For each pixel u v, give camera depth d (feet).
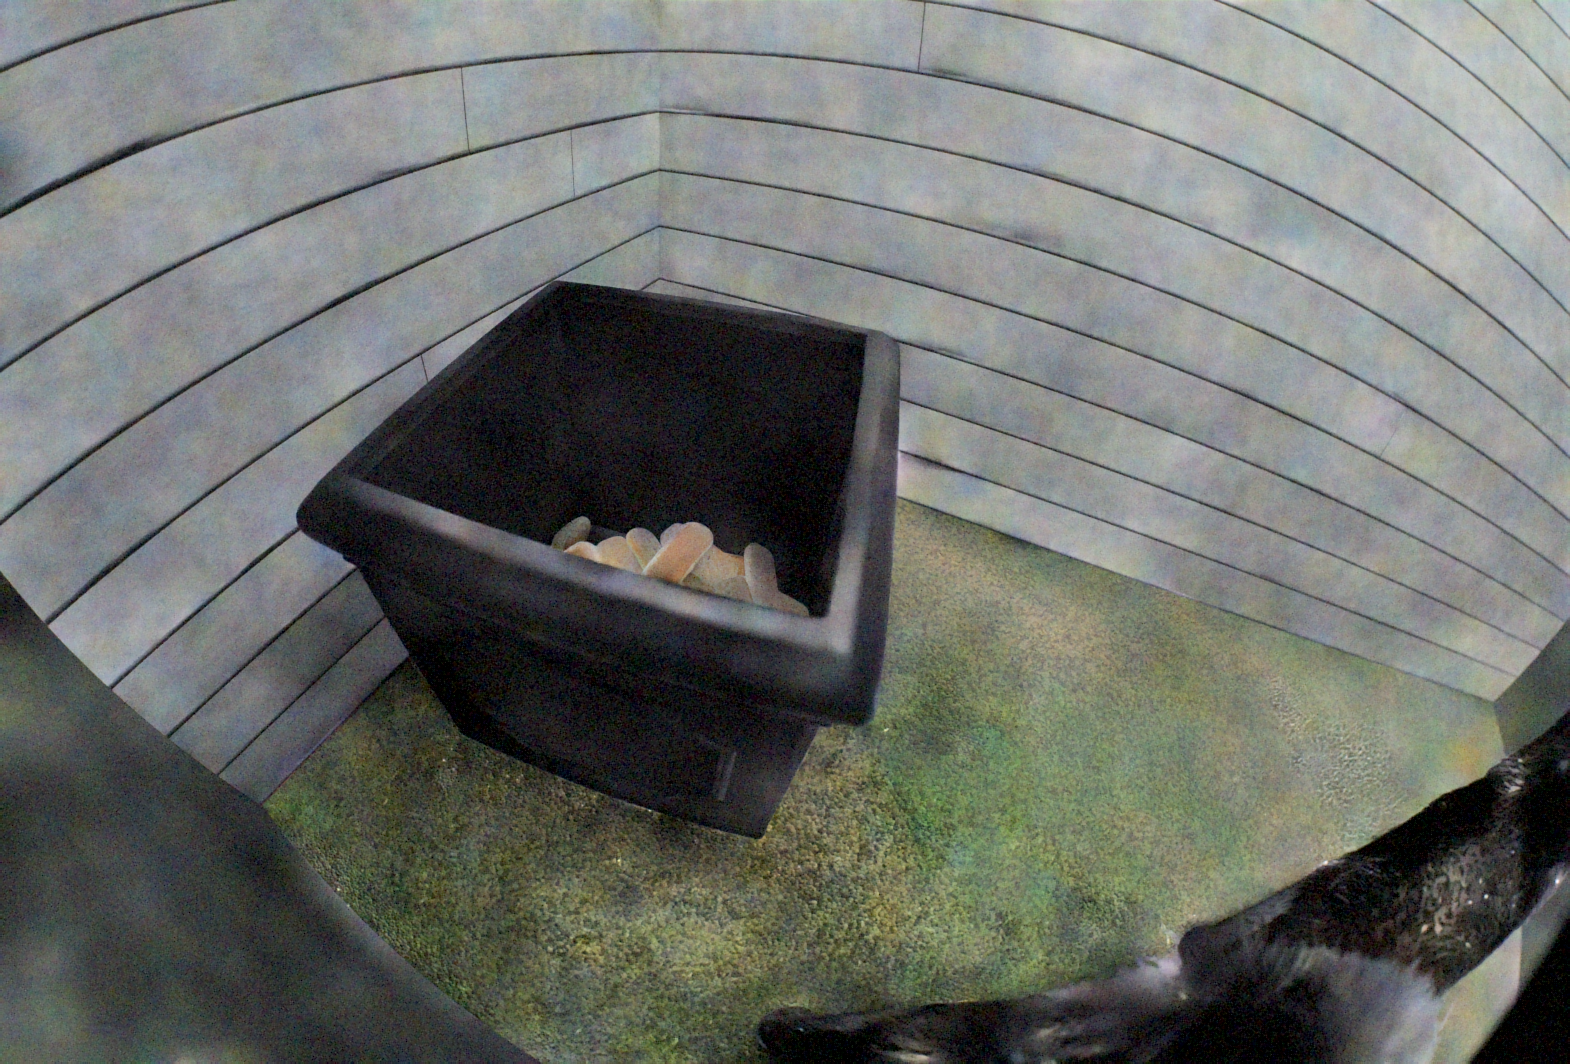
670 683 1.318
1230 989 0.288
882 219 2.910
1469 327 1.053
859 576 1.226
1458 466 1.288
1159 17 1.616
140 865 0.598
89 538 1.139
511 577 1.248
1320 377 1.855
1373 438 1.717
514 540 1.295
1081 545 3.196
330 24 1.390
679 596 1.183
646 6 2.730
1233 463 2.374
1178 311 2.250
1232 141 1.697
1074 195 2.302
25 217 0.768
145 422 1.282
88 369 1.068
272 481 1.786
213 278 1.385
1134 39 1.745
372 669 2.473
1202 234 2.002
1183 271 2.145
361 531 1.357
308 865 1.682
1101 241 2.333
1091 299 2.502
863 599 1.185
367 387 2.091
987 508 3.461
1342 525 2.002
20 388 0.869
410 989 1.193
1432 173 0.970
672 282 3.839
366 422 2.133
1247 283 1.954
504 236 2.507
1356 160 1.286
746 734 1.413
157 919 0.491
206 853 0.950
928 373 3.232
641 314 2.479
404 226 2.006
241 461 1.648
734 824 1.977
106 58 0.811
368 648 2.423
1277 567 2.393
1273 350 1.992
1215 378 2.265
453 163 2.101
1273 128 1.528
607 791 2.157
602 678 1.461
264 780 1.899
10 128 0.635
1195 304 2.177
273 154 1.424
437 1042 0.902
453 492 2.065
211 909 0.709
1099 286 2.446
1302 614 2.357
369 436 1.593
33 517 0.947
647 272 3.716
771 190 3.147
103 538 1.187
